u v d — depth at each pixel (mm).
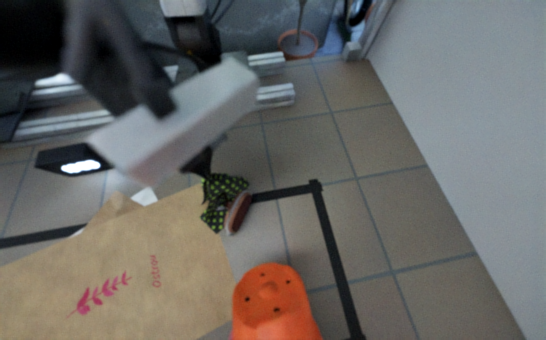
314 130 429
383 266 320
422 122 390
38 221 350
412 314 294
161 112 74
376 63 493
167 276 311
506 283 294
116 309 294
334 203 363
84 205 361
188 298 300
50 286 306
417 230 343
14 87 419
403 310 296
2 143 397
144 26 1344
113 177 384
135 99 117
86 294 302
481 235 317
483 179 300
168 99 73
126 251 326
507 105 257
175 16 285
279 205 361
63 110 451
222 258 323
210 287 306
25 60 71
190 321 289
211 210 320
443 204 362
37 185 377
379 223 348
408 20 381
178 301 298
